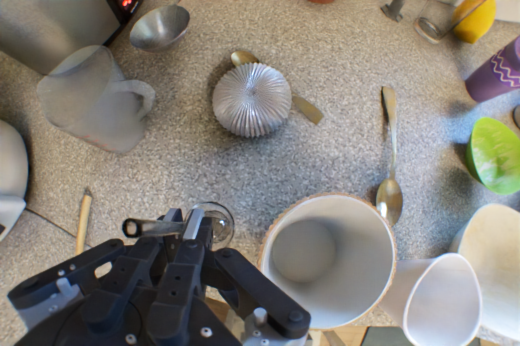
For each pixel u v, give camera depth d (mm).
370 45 337
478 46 360
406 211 287
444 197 292
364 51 333
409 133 308
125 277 88
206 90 311
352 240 232
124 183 283
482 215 243
